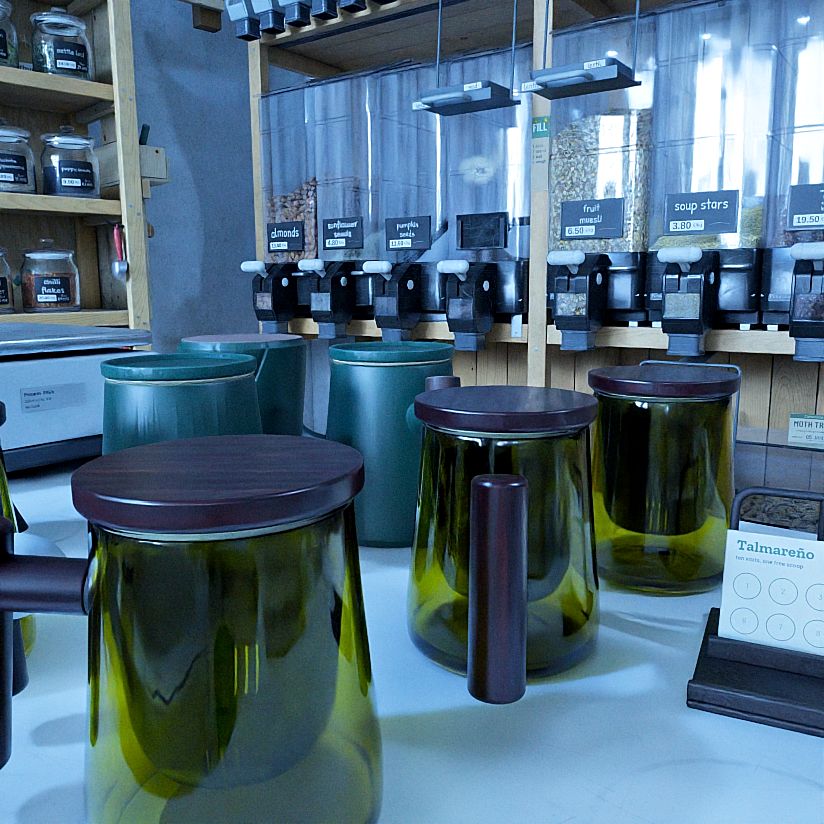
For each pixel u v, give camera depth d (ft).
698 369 1.555
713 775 0.905
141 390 1.362
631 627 1.297
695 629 1.288
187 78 7.229
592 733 0.992
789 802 0.857
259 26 6.311
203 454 0.805
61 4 6.209
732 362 6.123
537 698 1.077
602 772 0.913
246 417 1.456
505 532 0.915
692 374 1.470
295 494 0.663
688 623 1.311
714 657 1.161
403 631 1.289
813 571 1.157
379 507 1.670
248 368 1.459
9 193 5.306
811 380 5.806
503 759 0.939
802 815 0.835
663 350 6.433
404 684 1.117
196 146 7.371
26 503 2.065
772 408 5.996
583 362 6.868
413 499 1.674
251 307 8.005
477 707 1.055
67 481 2.296
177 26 7.103
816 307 4.045
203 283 7.588
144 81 6.946
